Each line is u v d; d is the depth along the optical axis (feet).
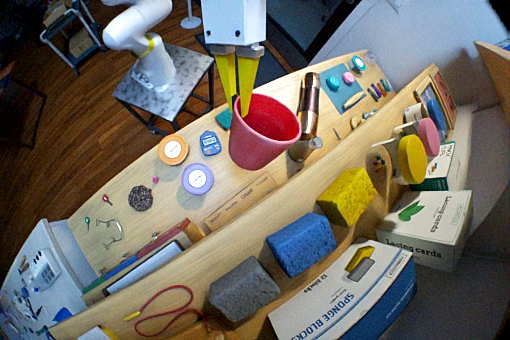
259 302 0.577
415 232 0.602
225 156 1.884
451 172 0.655
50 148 3.441
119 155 3.995
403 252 0.523
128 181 1.676
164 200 1.742
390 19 1.649
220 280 0.661
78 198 3.649
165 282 0.653
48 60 3.263
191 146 1.825
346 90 2.253
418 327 0.354
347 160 0.845
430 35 1.202
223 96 4.592
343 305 0.523
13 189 2.802
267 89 2.020
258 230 0.741
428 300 0.426
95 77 3.865
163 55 1.740
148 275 0.649
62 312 0.988
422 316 0.385
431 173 0.764
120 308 0.589
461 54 0.876
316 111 1.841
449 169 0.647
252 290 0.576
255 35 0.518
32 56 2.882
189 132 1.829
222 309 0.551
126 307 0.598
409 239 0.615
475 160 0.684
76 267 1.330
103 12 3.840
